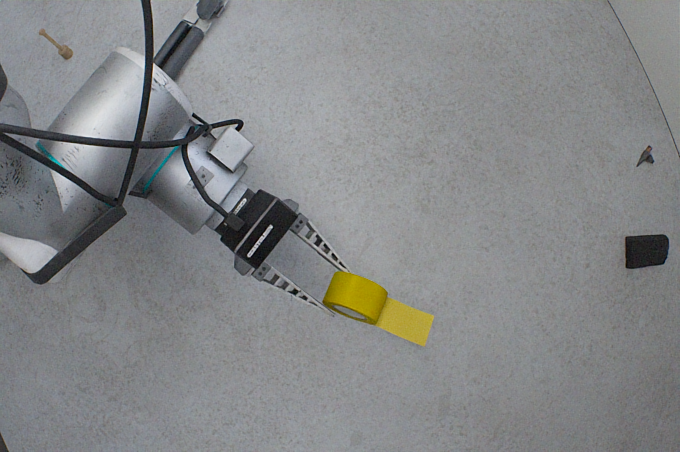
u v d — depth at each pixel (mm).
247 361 702
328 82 735
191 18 727
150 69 314
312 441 691
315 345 703
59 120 375
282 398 697
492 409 691
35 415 697
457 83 732
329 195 720
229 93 736
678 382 686
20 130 281
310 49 740
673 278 702
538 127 725
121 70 380
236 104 734
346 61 737
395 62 736
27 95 744
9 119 294
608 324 698
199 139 502
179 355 704
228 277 713
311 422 693
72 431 694
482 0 744
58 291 714
